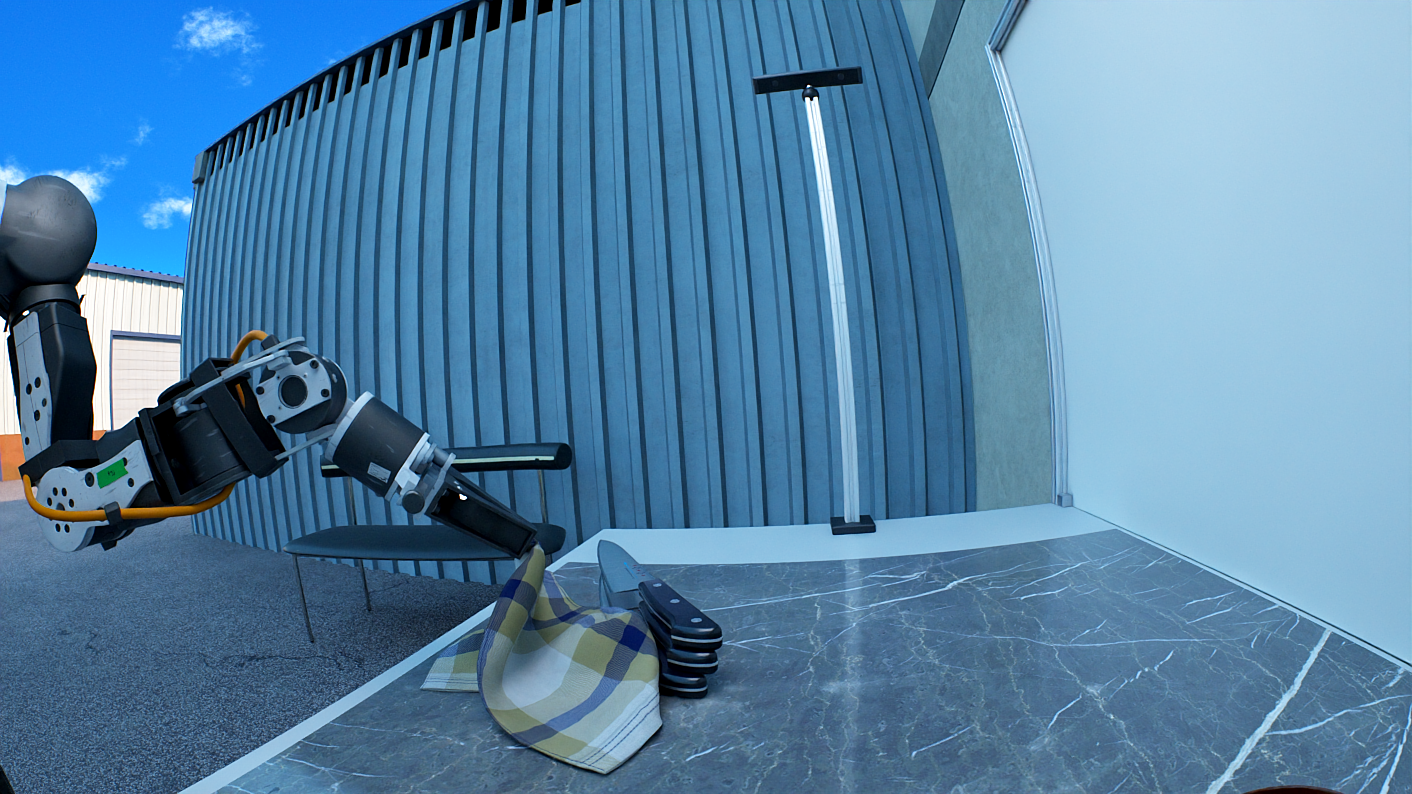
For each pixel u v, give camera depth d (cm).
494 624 32.7
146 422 23.6
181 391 26.2
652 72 269.1
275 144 344.6
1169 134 34.5
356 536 204.7
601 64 279.4
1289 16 13.9
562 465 238.9
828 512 252.4
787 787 21.7
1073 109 51.7
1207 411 35.1
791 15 253.7
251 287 347.0
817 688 31.3
